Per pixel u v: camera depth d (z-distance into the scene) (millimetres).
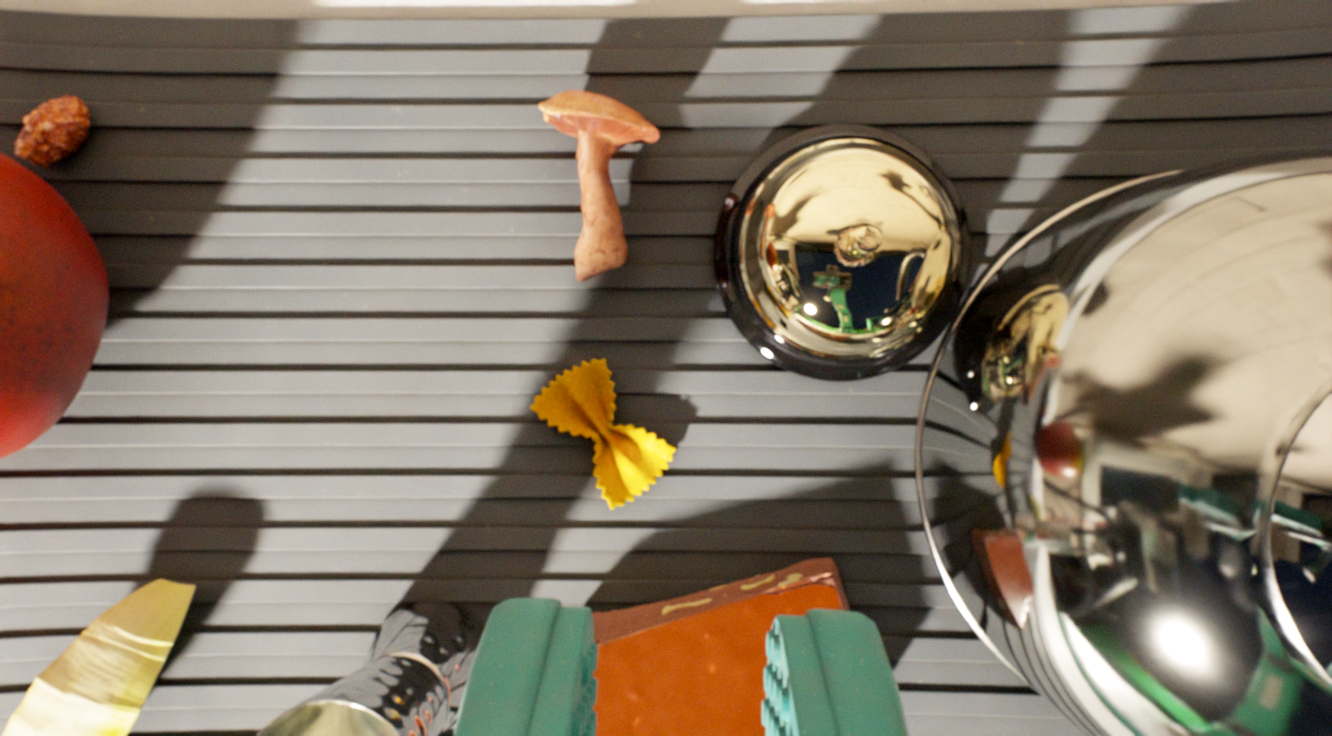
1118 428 230
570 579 332
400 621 322
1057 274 266
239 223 331
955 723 330
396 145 330
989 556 266
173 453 337
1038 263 282
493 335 329
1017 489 252
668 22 325
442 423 331
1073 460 237
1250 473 213
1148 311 234
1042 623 253
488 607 335
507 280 329
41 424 296
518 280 328
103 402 337
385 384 331
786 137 325
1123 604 231
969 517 274
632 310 329
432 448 333
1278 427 211
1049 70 321
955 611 329
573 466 332
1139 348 232
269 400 335
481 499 333
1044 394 248
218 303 334
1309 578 205
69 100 324
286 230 331
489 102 328
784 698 89
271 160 330
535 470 332
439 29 328
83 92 333
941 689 330
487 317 331
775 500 330
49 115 320
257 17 333
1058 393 244
